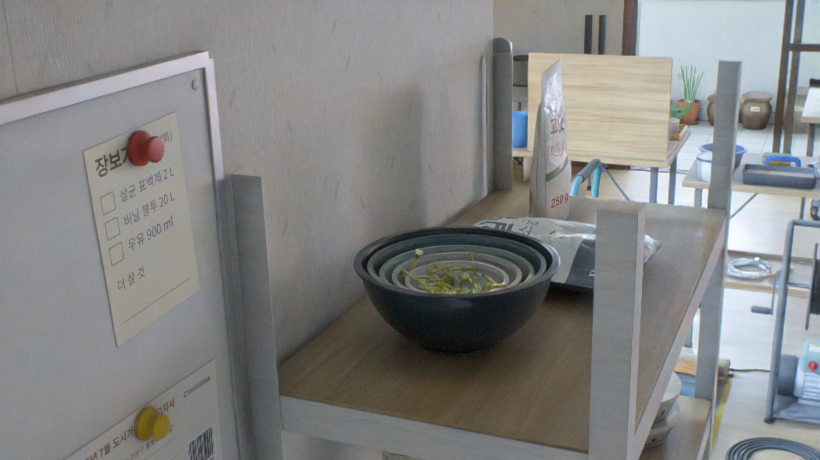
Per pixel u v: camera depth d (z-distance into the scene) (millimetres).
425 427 844
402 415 852
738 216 5763
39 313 652
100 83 678
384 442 866
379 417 860
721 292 1373
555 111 1264
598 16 6527
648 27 8054
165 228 765
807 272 4156
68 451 691
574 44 6646
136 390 754
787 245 3475
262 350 886
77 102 660
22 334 640
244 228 853
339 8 1010
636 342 760
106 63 701
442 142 1311
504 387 893
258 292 868
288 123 940
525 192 1463
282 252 955
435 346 936
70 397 688
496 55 1426
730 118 1324
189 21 783
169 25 761
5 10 612
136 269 738
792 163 4115
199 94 789
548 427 824
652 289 1099
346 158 1059
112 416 731
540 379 905
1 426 631
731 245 5307
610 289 736
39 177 639
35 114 626
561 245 1088
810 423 3547
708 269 1199
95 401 712
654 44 8077
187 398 816
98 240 697
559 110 1277
